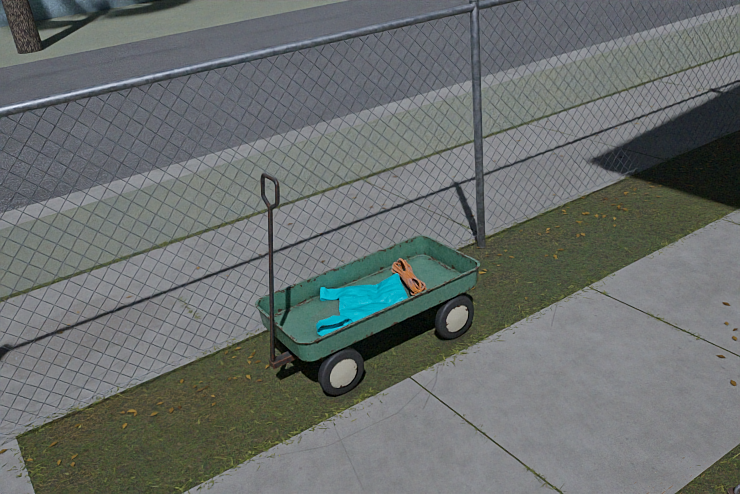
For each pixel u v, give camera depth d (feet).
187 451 8.193
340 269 9.807
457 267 9.939
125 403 9.114
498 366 9.037
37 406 9.238
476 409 8.348
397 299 9.336
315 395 8.880
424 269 10.113
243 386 9.191
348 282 9.941
